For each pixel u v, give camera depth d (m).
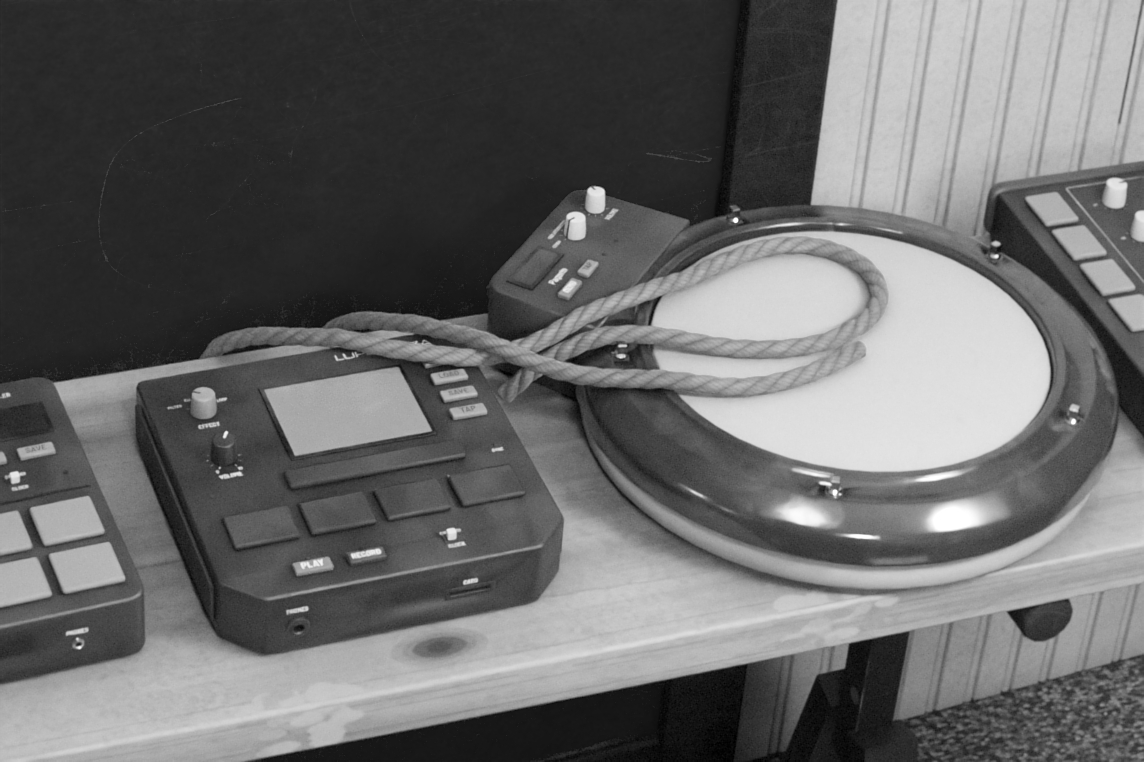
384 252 2.135
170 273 2.078
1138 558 1.810
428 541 1.718
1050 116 2.292
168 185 2.032
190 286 2.091
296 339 1.872
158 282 2.079
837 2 2.147
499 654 1.712
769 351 1.826
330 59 2.018
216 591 1.693
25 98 1.949
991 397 1.810
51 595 1.669
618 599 1.752
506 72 2.078
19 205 1.998
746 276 1.902
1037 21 2.228
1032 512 1.745
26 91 1.946
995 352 1.846
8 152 1.970
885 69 2.202
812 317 1.868
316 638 1.705
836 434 1.777
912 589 1.766
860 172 2.255
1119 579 1.817
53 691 1.678
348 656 1.708
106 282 2.062
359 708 1.687
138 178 2.020
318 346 1.938
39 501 1.737
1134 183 2.042
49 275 2.041
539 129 2.119
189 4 1.952
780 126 2.177
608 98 2.125
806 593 1.760
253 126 2.029
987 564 1.757
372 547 1.712
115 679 1.688
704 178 2.202
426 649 1.714
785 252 1.919
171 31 1.959
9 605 1.662
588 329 1.855
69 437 1.784
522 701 1.723
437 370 1.845
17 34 1.918
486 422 1.806
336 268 2.128
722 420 1.785
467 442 1.790
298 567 1.692
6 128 1.958
